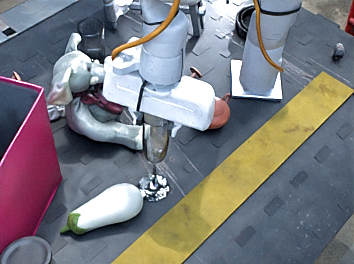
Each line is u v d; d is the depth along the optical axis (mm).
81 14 1484
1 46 1384
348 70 1408
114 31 1448
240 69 1321
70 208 1096
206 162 1191
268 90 1325
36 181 991
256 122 1274
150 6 759
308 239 1125
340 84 1364
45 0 1513
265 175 1171
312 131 1259
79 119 1134
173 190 1139
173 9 741
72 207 1098
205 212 1102
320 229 1142
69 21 1463
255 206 1127
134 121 963
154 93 870
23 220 974
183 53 832
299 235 1124
